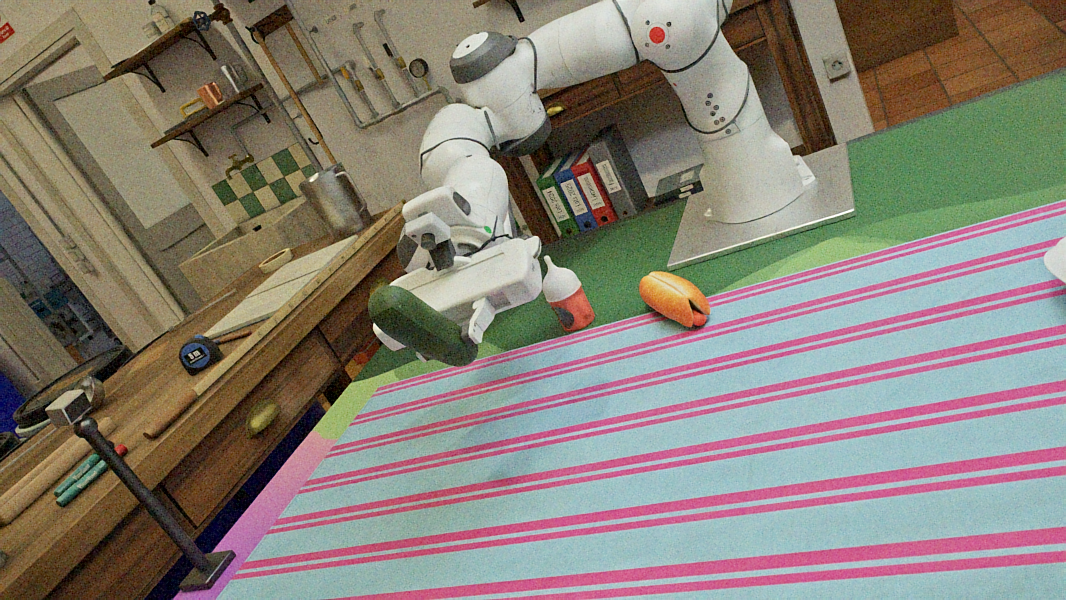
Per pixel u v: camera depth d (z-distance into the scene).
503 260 0.802
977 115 1.173
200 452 1.347
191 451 1.333
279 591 0.931
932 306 0.812
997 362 0.696
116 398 1.696
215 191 4.185
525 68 1.233
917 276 0.873
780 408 0.784
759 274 1.059
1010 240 0.849
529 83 1.244
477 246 0.859
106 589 1.153
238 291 2.151
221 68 3.603
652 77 2.713
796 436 0.736
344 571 0.902
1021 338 0.708
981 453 0.616
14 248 9.432
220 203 4.235
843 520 0.623
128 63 3.685
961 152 1.091
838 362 0.805
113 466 0.976
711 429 0.807
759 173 1.175
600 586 0.686
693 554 0.667
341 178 2.034
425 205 0.835
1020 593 0.503
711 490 0.726
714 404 0.843
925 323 0.793
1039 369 0.665
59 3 3.873
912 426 0.677
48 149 4.589
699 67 1.098
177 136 3.938
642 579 0.670
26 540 1.144
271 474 2.385
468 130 1.161
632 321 1.115
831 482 0.664
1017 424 0.624
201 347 1.527
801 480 0.683
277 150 3.926
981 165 1.031
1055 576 0.502
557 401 1.014
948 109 1.253
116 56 3.934
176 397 1.457
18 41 4.084
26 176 4.607
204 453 1.354
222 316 1.943
